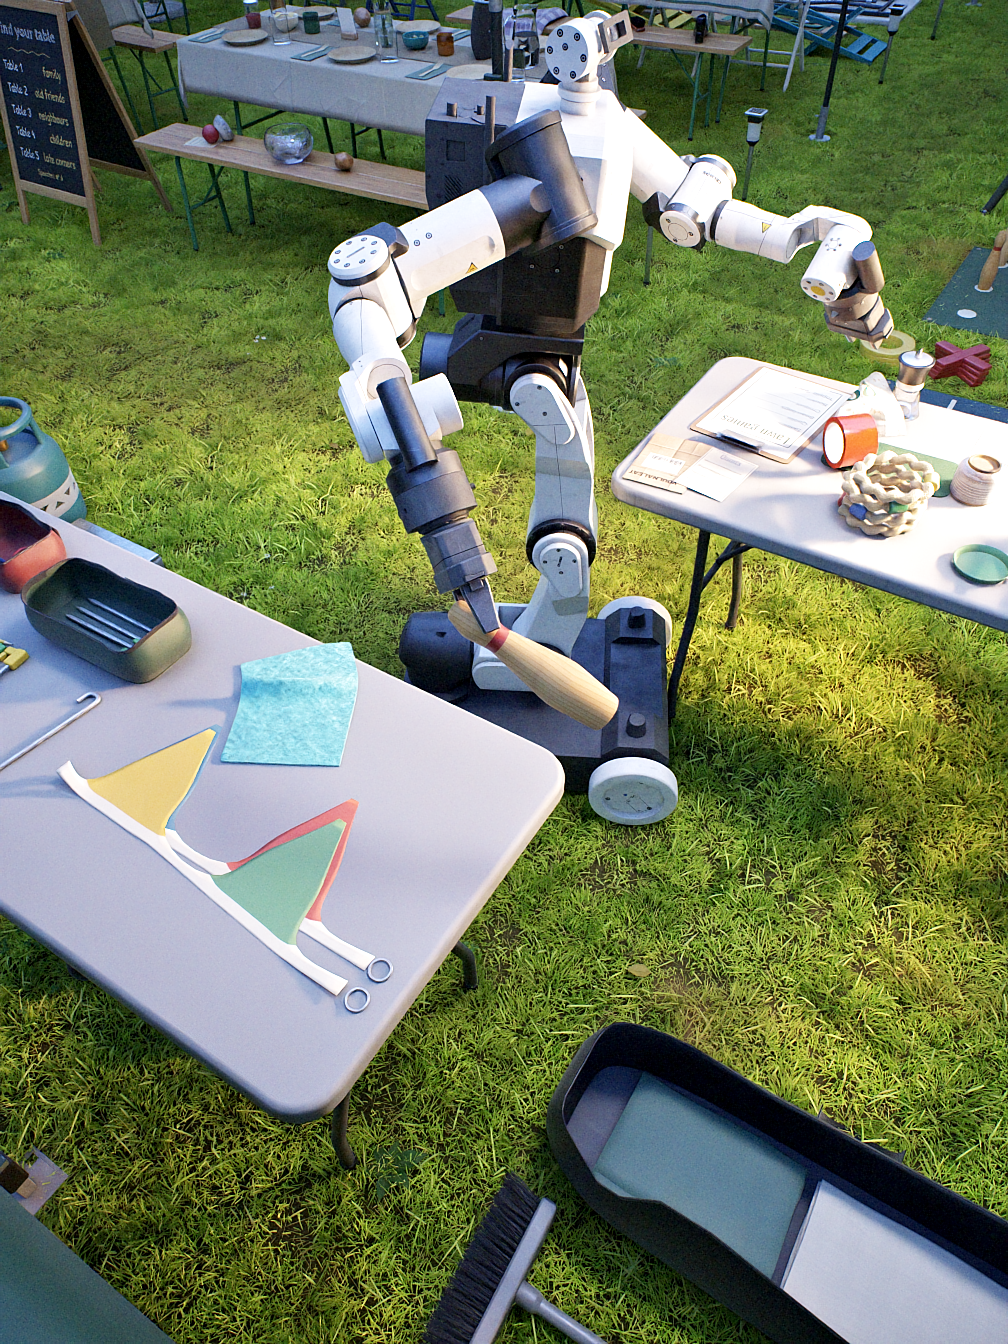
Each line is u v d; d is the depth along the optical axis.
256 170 3.963
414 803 1.346
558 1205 1.651
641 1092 1.729
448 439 3.283
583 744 2.141
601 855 2.126
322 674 1.522
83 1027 1.881
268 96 4.092
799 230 1.579
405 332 1.246
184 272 4.345
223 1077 1.101
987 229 4.348
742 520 1.770
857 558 1.684
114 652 1.475
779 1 5.618
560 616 2.051
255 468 3.227
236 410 3.503
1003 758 2.265
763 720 2.370
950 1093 1.760
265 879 1.267
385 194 3.702
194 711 1.481
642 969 1.915
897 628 2.586
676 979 1.927
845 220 1.525
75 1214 1.668
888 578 1.655
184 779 1.388
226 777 1.389
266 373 3.676
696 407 2.046
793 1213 1.601
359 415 1.046
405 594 2.753
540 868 2.115
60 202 4.955
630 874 2.099
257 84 4.092
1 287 4.278
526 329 1.581
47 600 1.635
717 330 3.796
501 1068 1.815
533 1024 1.859
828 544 1.714
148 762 1.411
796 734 2.356
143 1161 1.710
